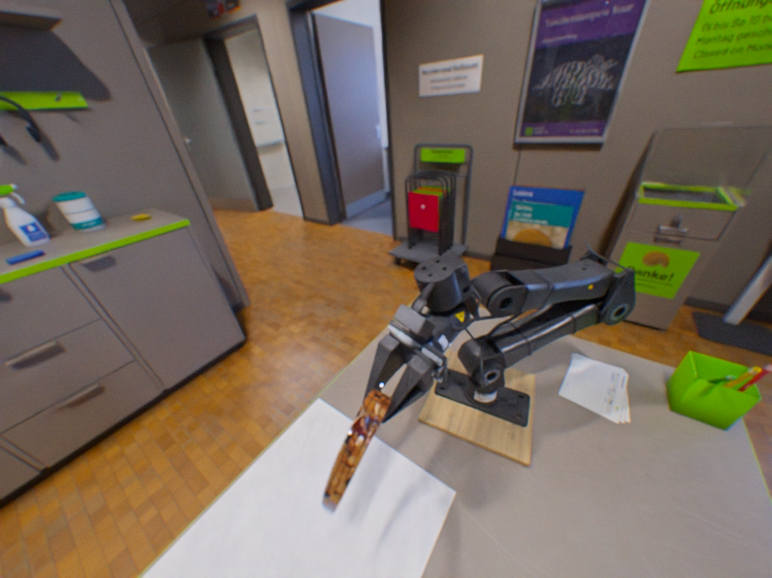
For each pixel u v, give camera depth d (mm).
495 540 420
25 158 1236
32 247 1197
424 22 2038
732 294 1798
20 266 1037
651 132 1658
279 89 3108
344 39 3109
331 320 2073
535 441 534
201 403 1545
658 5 1437
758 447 1189
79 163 1363
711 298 1865
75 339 1188
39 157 1265
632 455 504
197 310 1556
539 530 426
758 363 1531
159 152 1592
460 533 429
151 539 1061
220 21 3125
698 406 533
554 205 2058
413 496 472
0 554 1059
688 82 1498
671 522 425
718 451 501
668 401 582
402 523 443
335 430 576
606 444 522
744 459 489
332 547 424
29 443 1162
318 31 2824
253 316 2177
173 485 1210
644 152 1714
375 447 543
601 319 519
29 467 1182
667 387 605
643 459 498
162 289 1394
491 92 2008
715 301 1861
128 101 1442
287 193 5385
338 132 3365
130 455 1332
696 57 1444
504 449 512
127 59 1402
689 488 459
